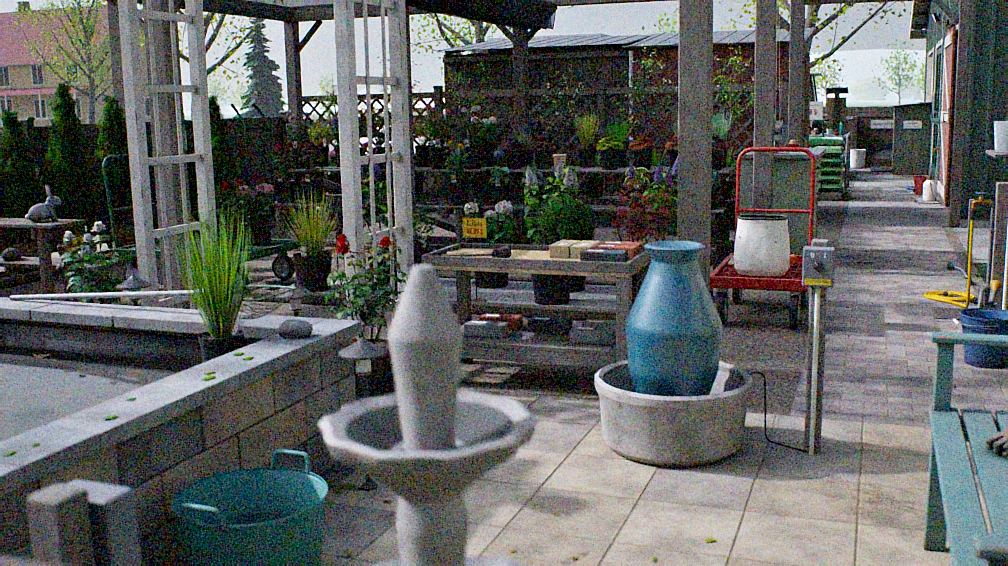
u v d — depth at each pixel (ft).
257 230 24.674
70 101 27.859
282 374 10.938
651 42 37.132
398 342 3.770
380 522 10.374
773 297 21.924
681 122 15.226
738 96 35.215
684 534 9.926
